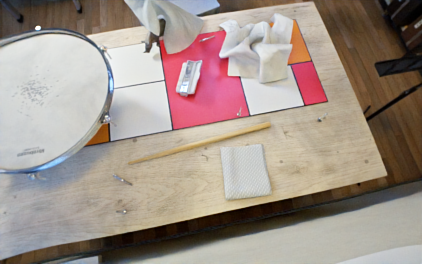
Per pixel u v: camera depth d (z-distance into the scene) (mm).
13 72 573
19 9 1781
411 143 1443
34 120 532
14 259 1234
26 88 559
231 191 618
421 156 1416
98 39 790
